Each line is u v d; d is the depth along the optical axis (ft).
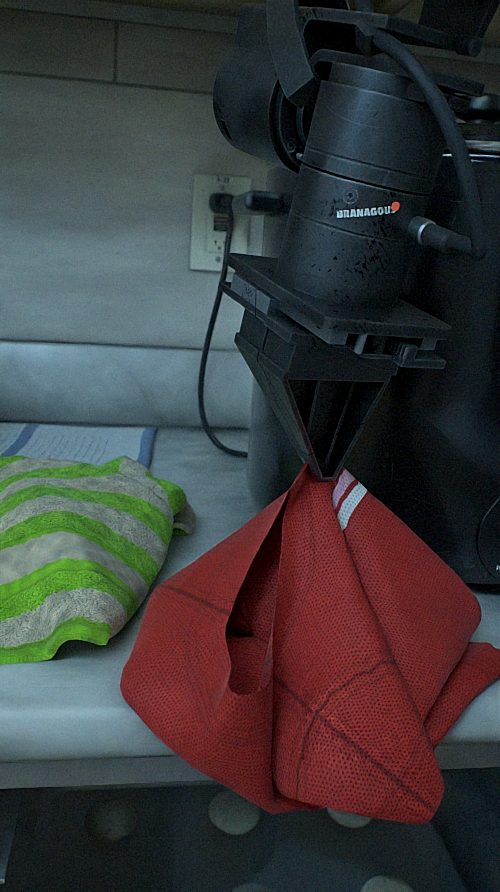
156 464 2.698
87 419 3.194
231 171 3.073
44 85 2.893
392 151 1.080
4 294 3.062
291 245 1.189
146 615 1.437
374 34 1.046
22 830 2.344
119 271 3.106
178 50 2.932
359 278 1.156
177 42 2.925
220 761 1.205
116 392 3.184
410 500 1.724
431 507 1.716
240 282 1.291
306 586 1.375
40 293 3.082
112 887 2.642
